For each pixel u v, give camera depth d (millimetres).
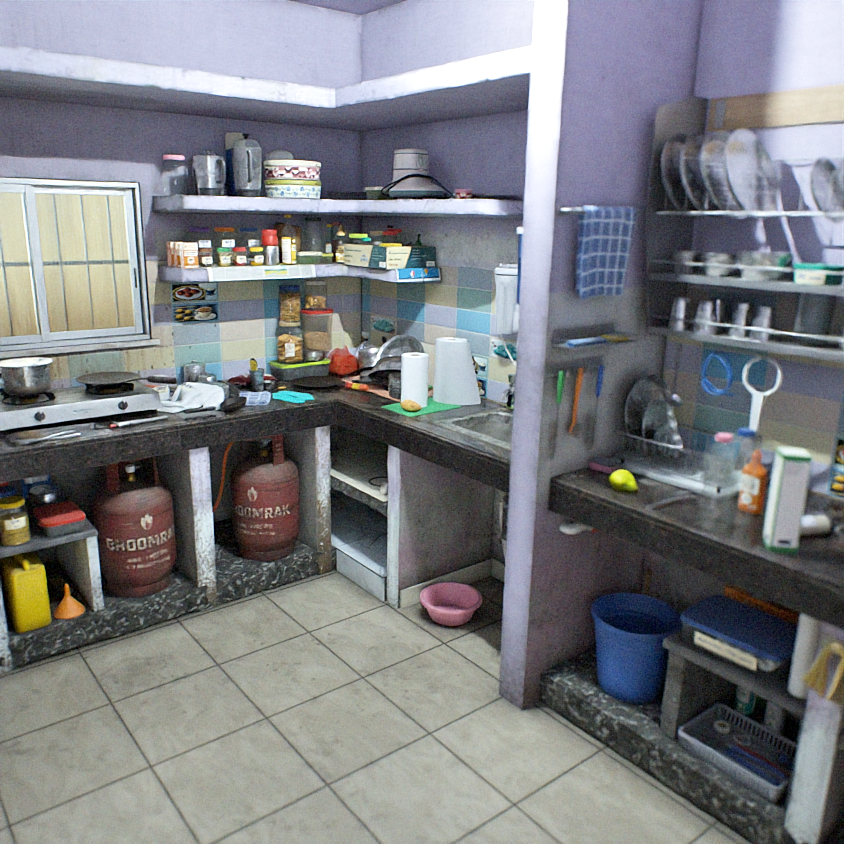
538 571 2565
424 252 3582
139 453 2959
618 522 2291
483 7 3189
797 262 2332
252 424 3235
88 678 2823
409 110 3164
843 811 2047
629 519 2257
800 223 2308
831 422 2313
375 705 2697
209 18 3395
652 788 2327
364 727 2581
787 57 2264
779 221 2356
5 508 2785
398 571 3323
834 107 2174
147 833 2125
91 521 3567
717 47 2426
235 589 3391
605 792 2307
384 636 3140
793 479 1899
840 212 2121
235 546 3678
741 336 2363
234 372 3837
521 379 2438
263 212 3556
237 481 3430
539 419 2402
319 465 3522
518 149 3154
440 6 3388
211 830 2140
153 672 2867
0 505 2786
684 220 2531
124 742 2487
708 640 2205
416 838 2125
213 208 3221
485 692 2782
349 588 3538
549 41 2149
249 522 3449
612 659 2514
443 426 3064
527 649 2622
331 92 3122
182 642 3070
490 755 2457
